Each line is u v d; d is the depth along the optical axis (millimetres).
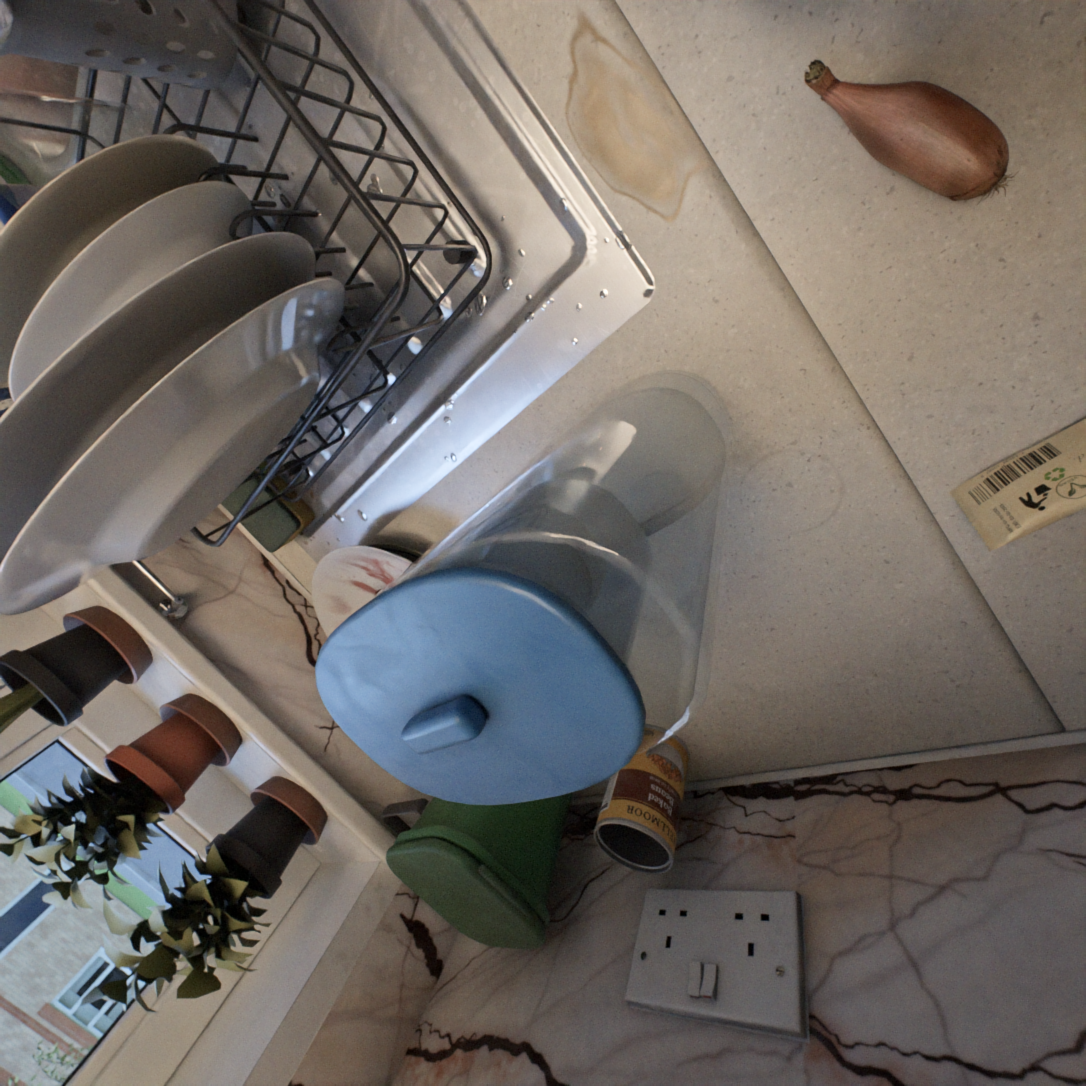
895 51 227
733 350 314
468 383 394
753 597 398
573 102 282
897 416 299
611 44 263
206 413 241
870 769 431
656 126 273
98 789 444
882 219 257
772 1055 325
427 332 397
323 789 548
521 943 476
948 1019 287
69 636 475
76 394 207
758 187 270
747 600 401
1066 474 245
